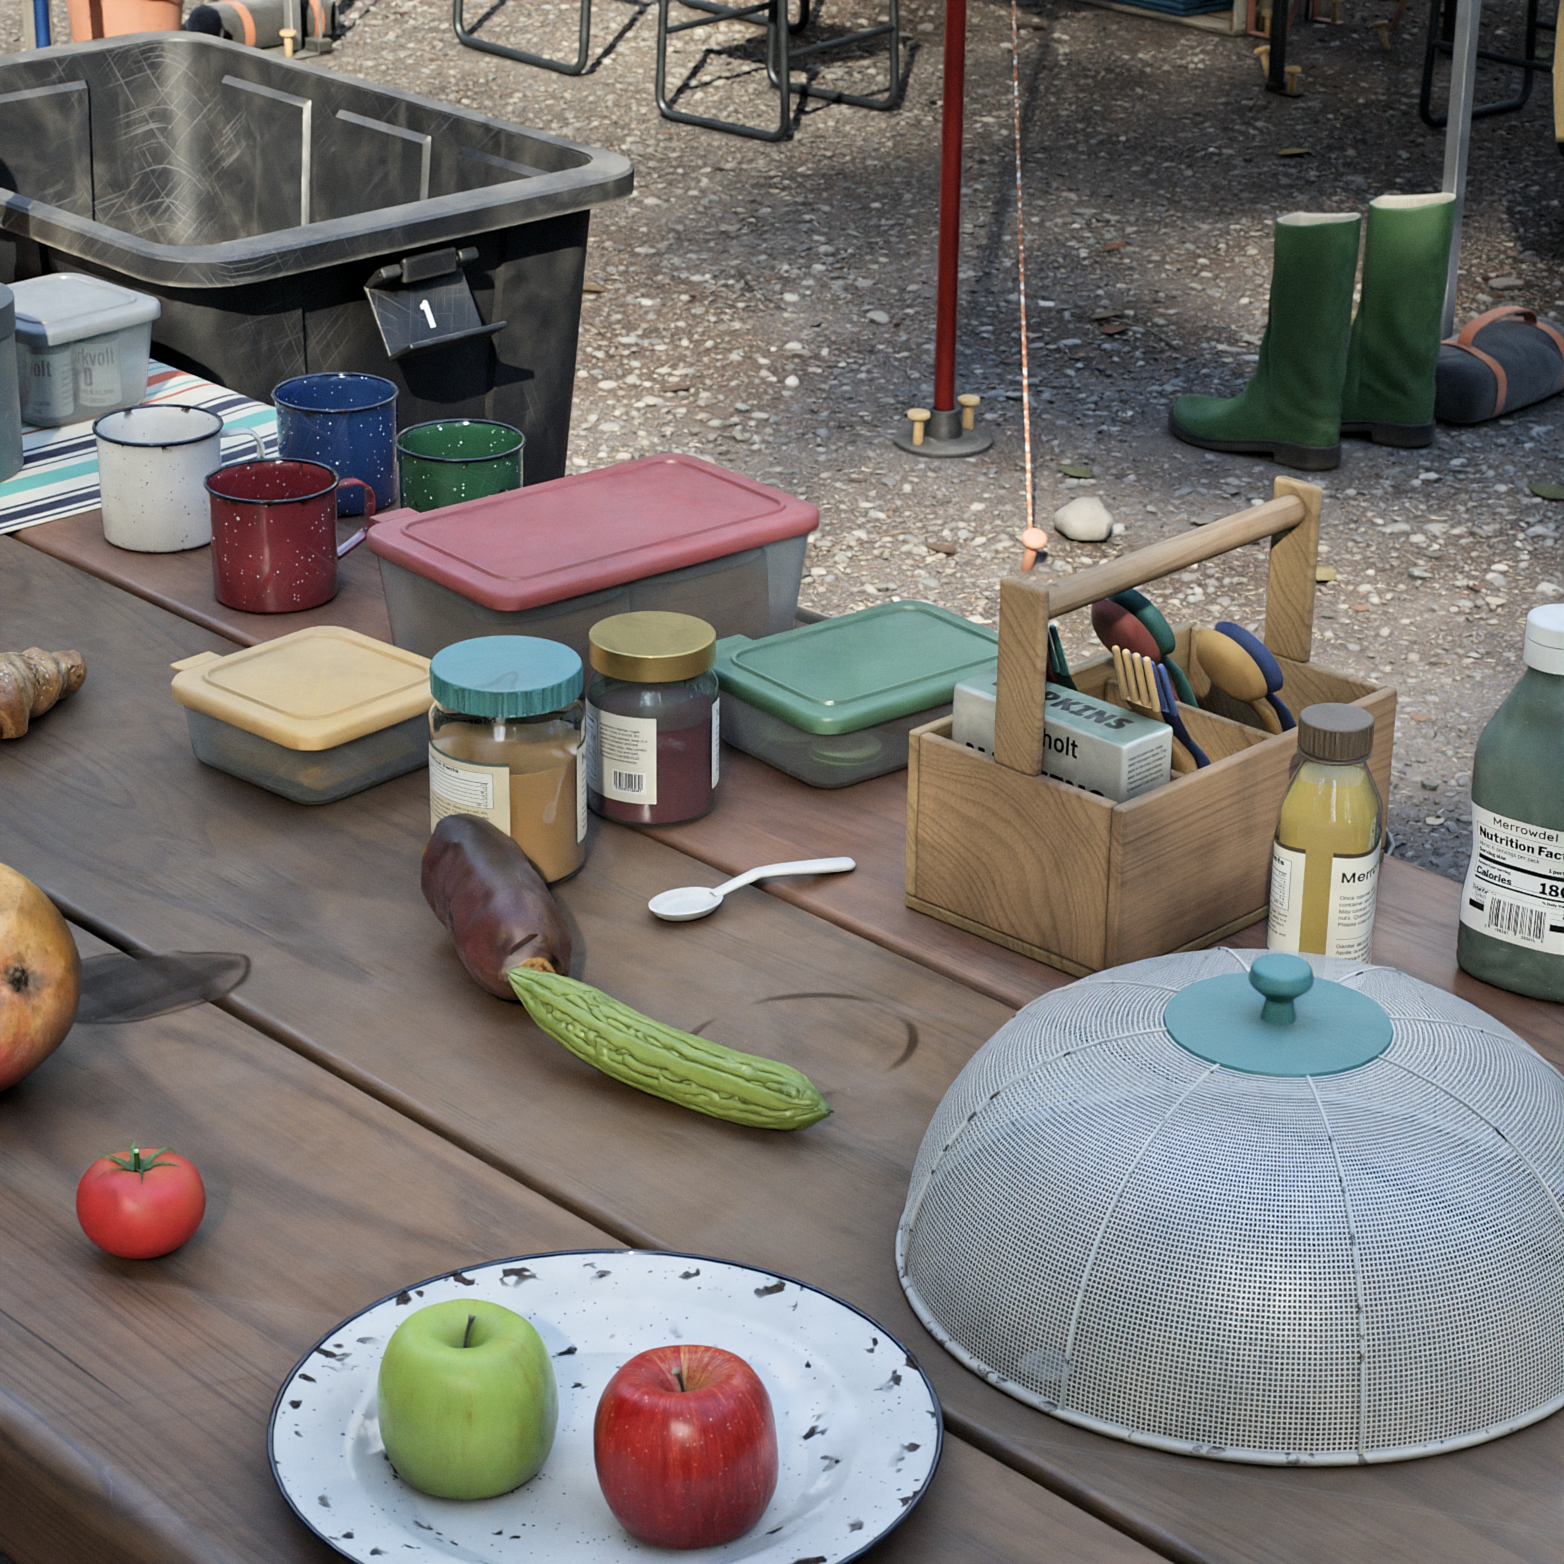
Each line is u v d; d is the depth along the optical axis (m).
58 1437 1.627
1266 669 2.072
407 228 3.113
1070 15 8.462
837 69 7.940
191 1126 1.878
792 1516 1.570
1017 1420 1.647
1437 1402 1.664
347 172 3.564
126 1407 1.648
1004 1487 1.600
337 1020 1.983
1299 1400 1.608
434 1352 1.564
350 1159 1.849
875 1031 1.979
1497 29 8.379
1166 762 2.021
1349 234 5.472
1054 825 2.018
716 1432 1.528
